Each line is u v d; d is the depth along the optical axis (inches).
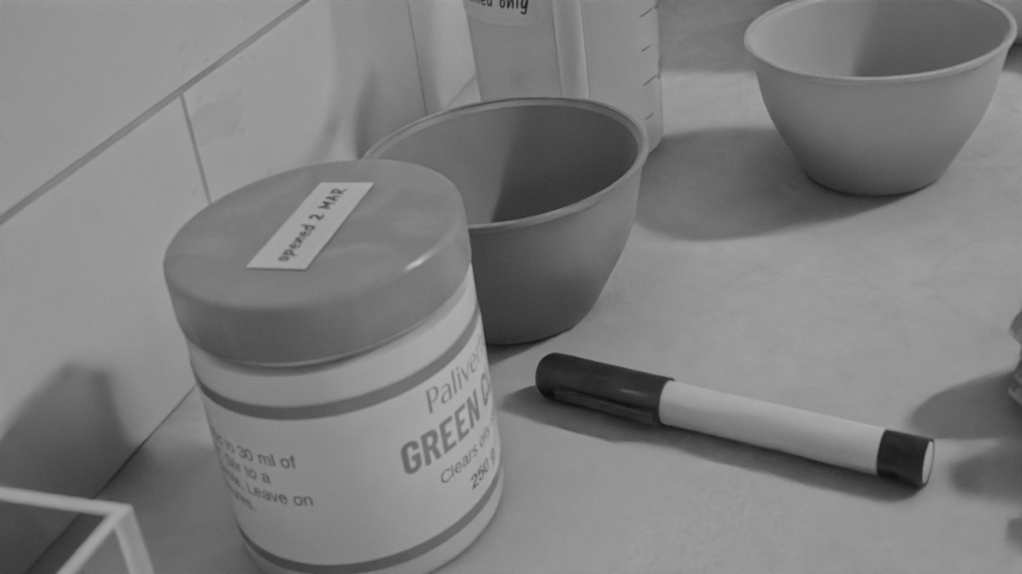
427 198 13.62
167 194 17.18
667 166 22.57
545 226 16.05
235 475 13.51
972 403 15.39
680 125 24.12
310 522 13.24
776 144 22.79
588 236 16.55
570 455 15.52
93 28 15.55
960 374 15.95
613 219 16.81
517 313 17.07
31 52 14.53
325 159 21.48
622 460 15.30
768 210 20.56
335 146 21.81
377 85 23.29
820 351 16.80
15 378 14.52
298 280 12.34
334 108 21.71
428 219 13.16
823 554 13.44
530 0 20.84
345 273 12.34
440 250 12.67
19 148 14.41
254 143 19.27
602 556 13.86
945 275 18.08
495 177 19.93
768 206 20.69
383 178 14.25
